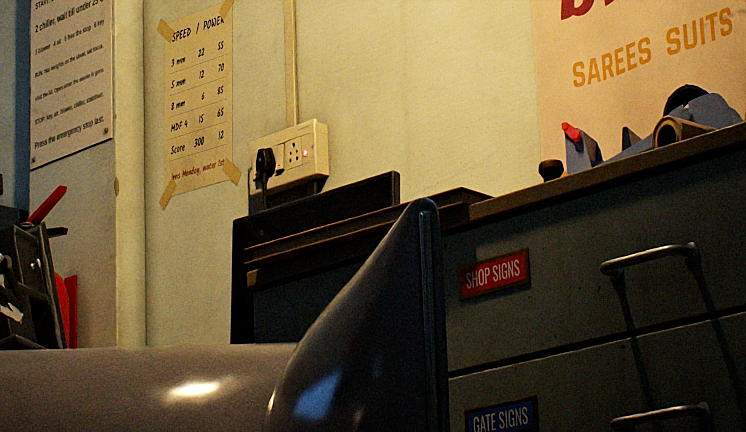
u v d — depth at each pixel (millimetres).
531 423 2461
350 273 2730
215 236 3928
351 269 2730
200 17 4062
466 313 2567
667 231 2359
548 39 3375
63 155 4192
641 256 2332
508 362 2518
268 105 3873
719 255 2301
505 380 2504
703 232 2322
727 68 3100
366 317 1944
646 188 2391
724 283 2291
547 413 2448
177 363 2458
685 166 2356
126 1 4172
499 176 3417
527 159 3377
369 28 3702
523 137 3391
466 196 2601
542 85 3371
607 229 2424
